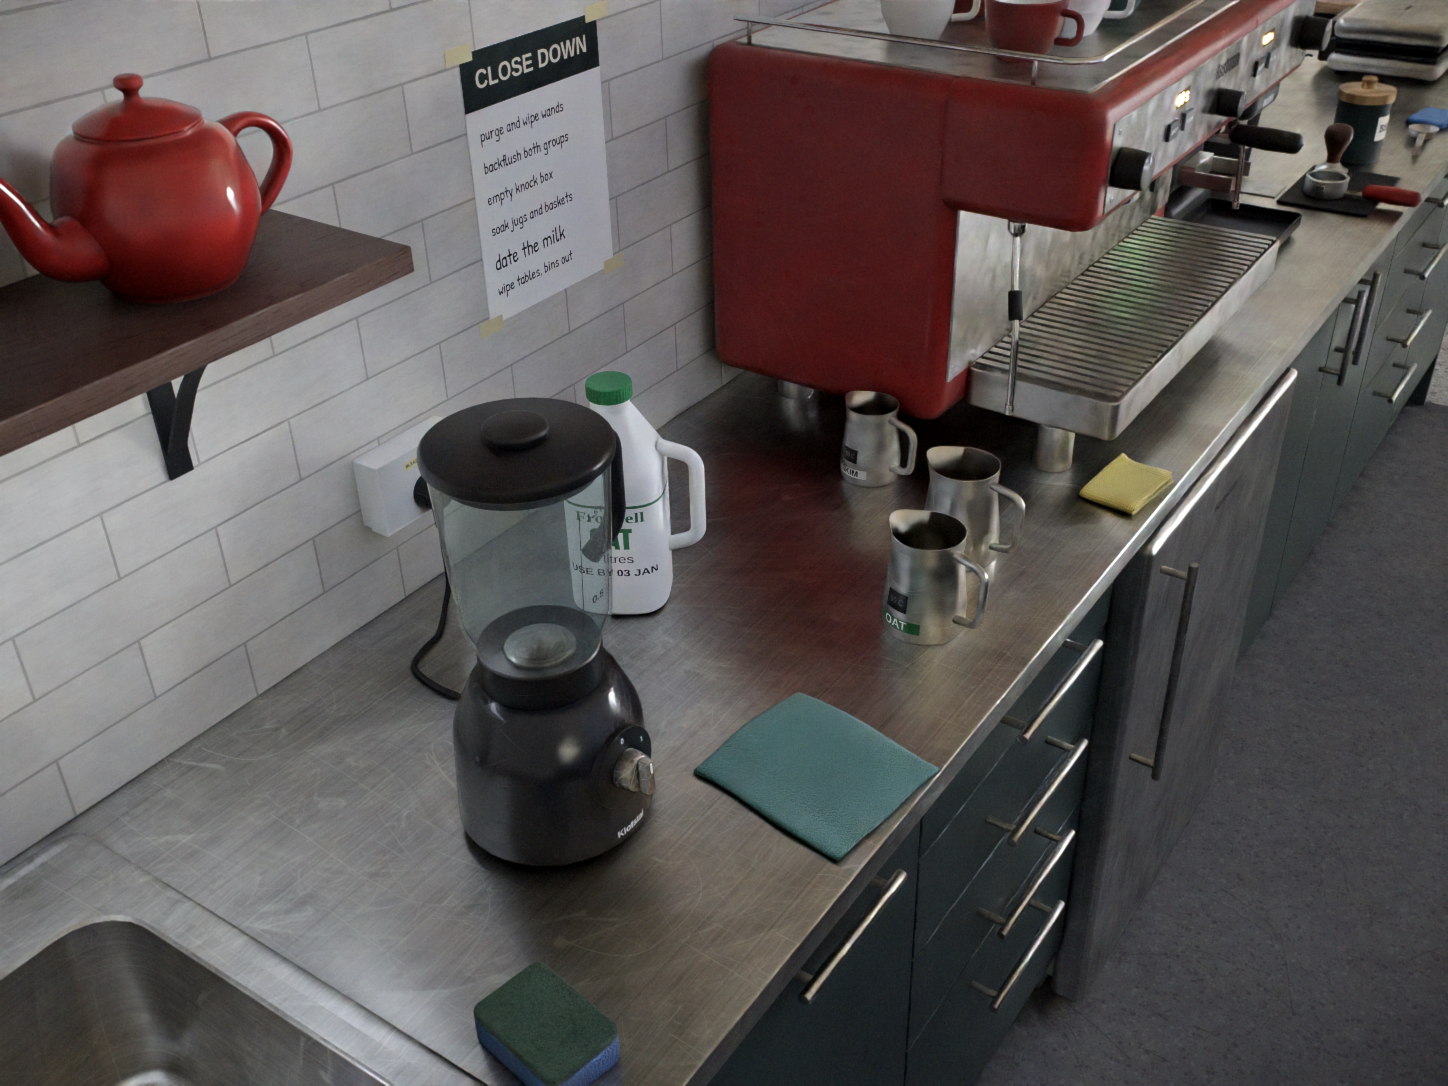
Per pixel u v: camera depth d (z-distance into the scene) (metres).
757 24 1.790
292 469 1.369
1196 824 2.527
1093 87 1.472
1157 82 1.541
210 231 1.013
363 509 1.456
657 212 1.730
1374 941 2.302
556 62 1.506
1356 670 2.882
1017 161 1.507
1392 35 3.063
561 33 1.500
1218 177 2.315
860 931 1.242
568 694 1.154
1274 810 2.553
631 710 1.201
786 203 1.697
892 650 1.458
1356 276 2.271
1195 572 1.745
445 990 1.109
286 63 1.232
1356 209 2.465
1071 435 1.732
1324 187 2.491
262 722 1.385
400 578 1.540
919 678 1.419
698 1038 1.066
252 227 1.051
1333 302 2.180
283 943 1.152
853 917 1.342
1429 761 2.654
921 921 1.518
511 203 1.511
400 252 1.128
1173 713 2.096
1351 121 2.642
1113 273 1.974
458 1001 1.100
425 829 1.256
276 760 1.338
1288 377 2.099
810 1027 1.331
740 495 1.723
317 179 1.295
